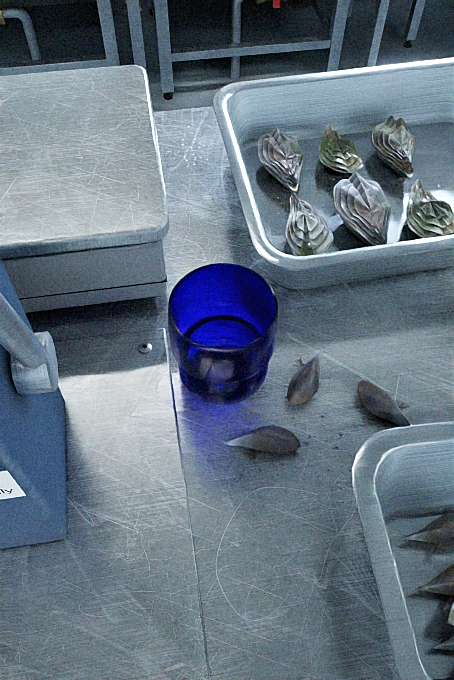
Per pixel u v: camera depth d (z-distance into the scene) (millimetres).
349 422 528
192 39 2399
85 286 553
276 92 681
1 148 548
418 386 548
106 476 492
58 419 484
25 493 378
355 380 551
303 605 449
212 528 479
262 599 451
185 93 2218
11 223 500
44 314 586
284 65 2313
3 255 494
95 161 540
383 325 583
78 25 2444
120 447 506
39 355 343
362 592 454
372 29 2028
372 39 2040
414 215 625
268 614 446
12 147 549
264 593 453
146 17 2479
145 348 554
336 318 587
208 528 479
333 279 590
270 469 505
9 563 455
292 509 487
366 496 390
